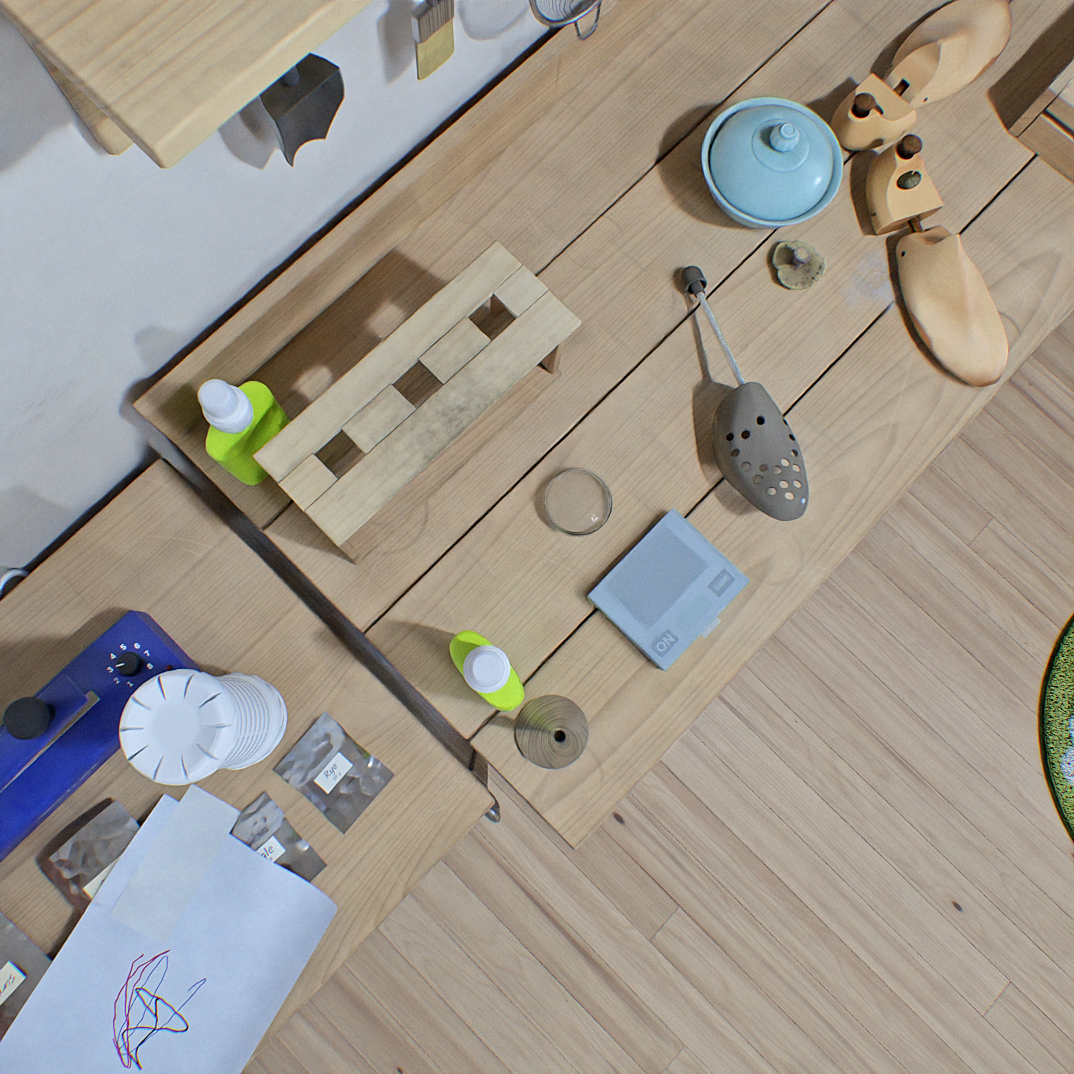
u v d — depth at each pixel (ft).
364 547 3.040
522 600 3.065
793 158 3.076
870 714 5.959
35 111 1.874
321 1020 5.483
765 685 5.972
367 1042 5.469
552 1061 5.486
